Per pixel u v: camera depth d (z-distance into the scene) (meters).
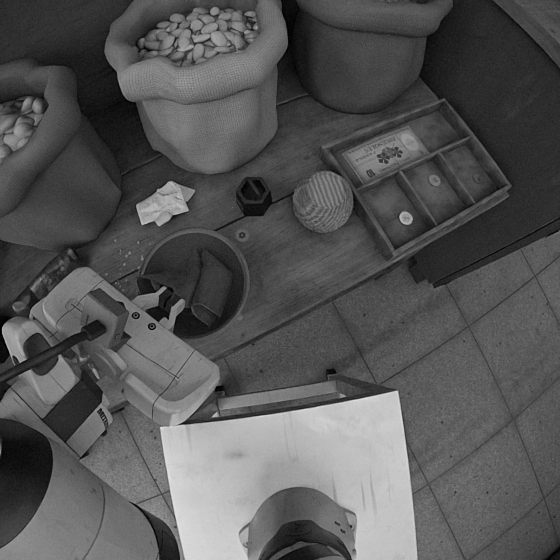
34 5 0.305
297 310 0.460
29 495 0.127
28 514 0.121
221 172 0.476
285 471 0.466
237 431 0.479
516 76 0.417
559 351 1.051
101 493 0.176
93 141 0.404
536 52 0.359
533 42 0.354
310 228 0.455
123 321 0.247
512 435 0.982
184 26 0.358
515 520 0.903
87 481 0.170
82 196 0.400
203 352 0.445
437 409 1.010
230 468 0.466
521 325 1.075
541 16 0.317
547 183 0.465
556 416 0.993
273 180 0.506
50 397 0.219
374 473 0.465
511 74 0.424
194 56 0.341
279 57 0.333
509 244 0.644
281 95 0.546
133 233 0.484
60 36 0.371
